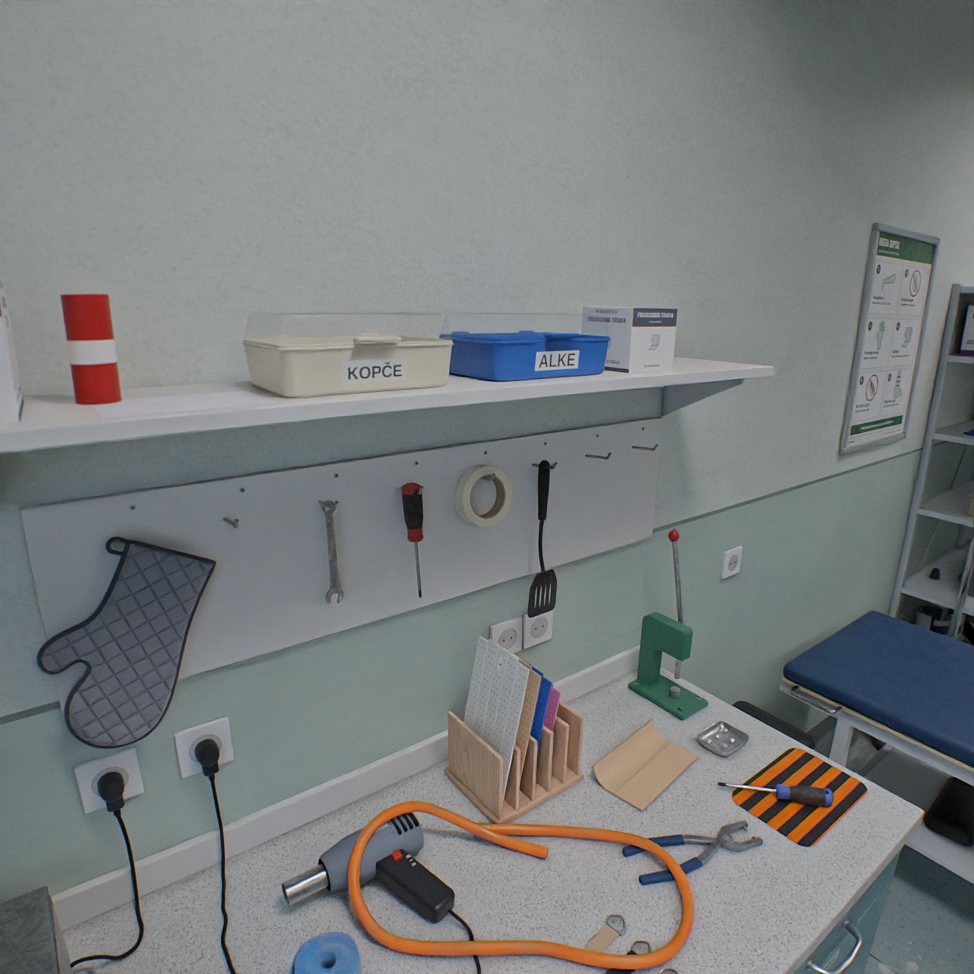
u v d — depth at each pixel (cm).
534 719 121.6
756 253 160.3
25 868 88.8
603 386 100.1
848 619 255.4
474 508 121.9
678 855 109.4
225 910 96.8
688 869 105.4
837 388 203.4
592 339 101.6
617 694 156.4
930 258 224.6
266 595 100.6
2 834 86.0
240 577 97.3
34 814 88.1
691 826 115.8
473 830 110.7
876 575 263.3
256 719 106.2
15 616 81.5
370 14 90.6
